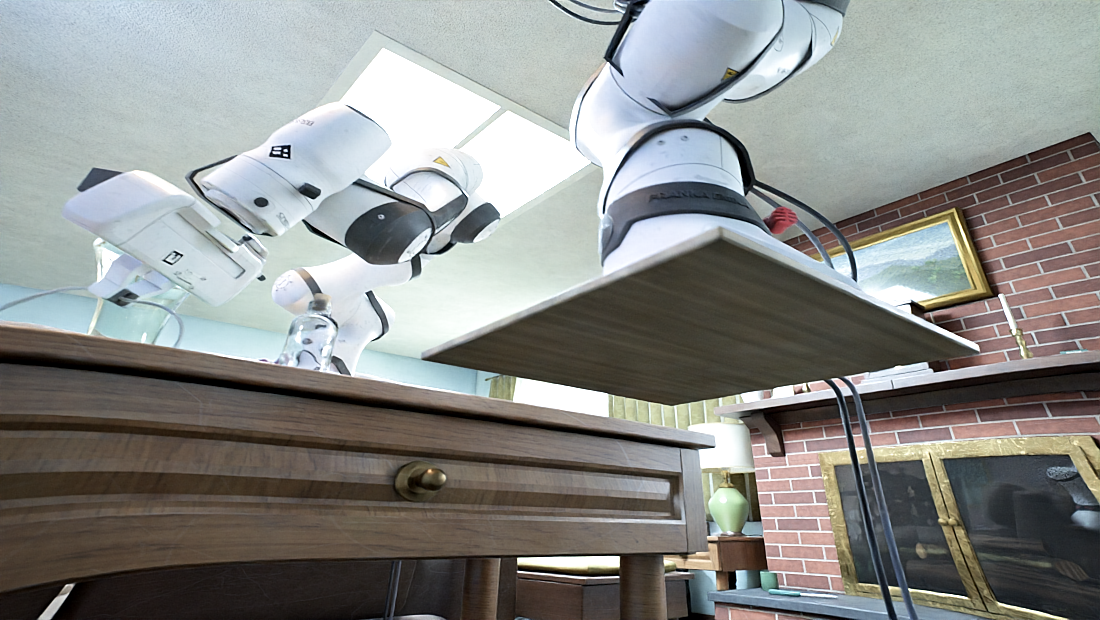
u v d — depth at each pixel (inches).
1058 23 77.73
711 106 21.67
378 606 47.67
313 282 41.25
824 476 103.81
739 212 16.91
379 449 19.56
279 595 43.44
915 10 74.00
